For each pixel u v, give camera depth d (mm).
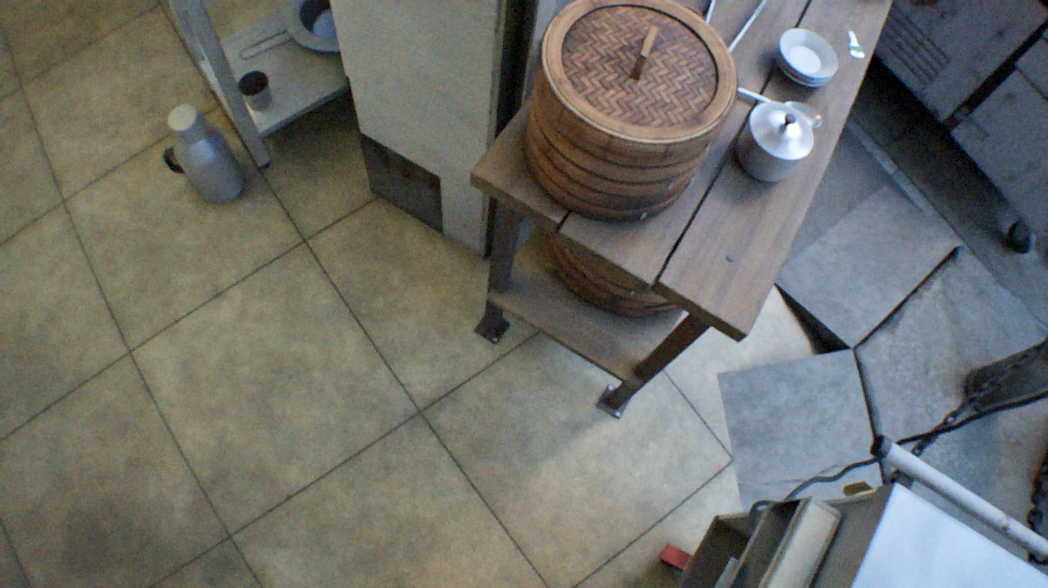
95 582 1280
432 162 1344
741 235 804
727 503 1449
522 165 817
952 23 1500
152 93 1731
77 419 1405
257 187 1646
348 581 1338
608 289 1193
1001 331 1551
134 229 1583
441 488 1423
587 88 652
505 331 1558
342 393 1481
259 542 1351
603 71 656
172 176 1642
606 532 1412
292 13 1576
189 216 1606
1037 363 1242
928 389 1480
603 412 1506
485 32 911
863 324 1541
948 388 1484
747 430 1500
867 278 1614
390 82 1167
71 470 1362
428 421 1473
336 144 1703
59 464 1364
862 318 1551
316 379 1487
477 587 1354
